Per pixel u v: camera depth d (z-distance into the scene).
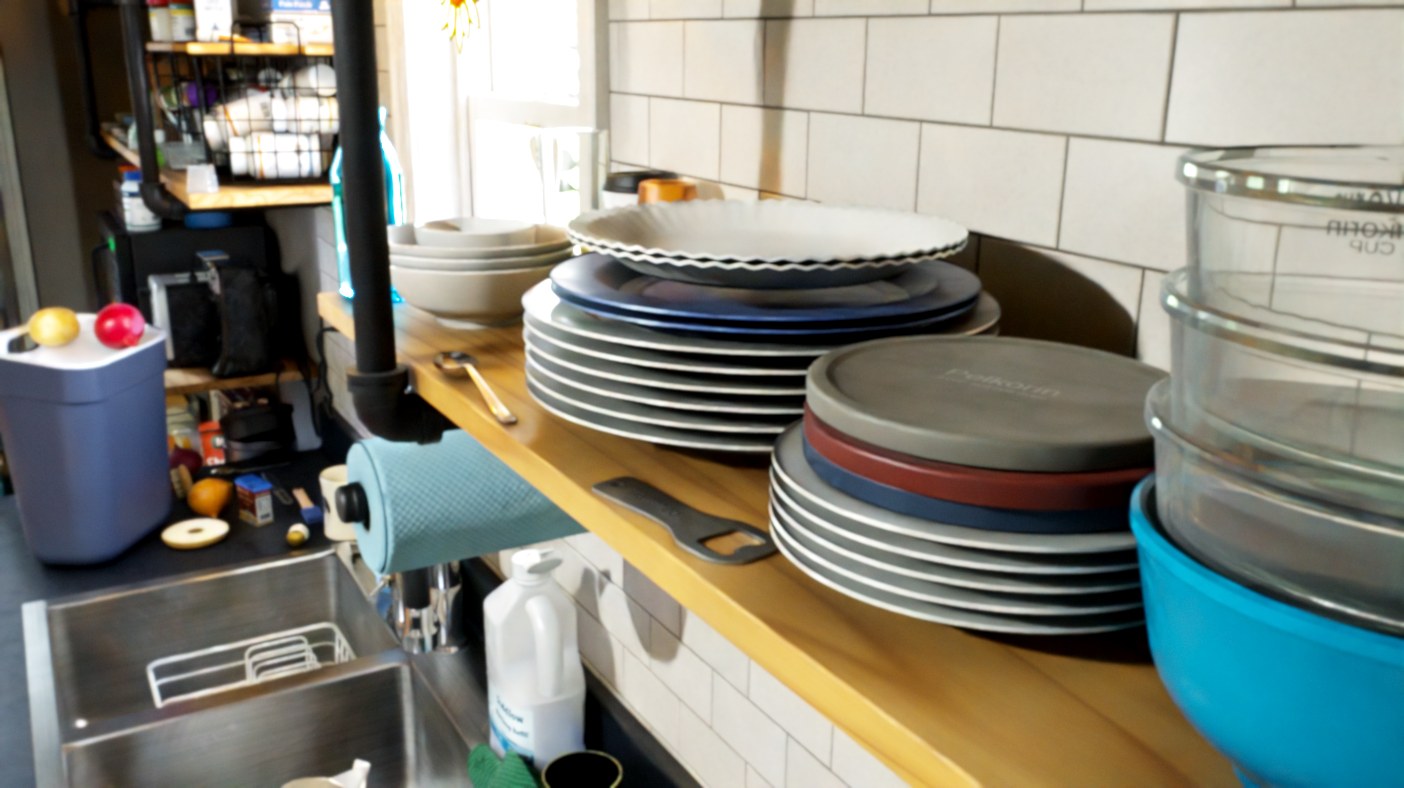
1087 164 0.650
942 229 0.662
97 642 1.758
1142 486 0.353
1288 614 0.276
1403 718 0.268
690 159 1.021
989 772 0.346
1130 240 0.631
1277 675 0.285
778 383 0.570
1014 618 0.406
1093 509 0.393
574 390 0.621
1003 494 0.392
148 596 1.780
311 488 2.195
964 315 0.635
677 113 1.030
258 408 2.379
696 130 1.006
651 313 0.593
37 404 1.746
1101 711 0.379
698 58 0.987
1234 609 0.287
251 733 1.490
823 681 0.404
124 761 1.416
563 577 1.414
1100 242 0.649
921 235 0.675
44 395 1.738
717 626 0.464
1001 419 0.424
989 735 0.365
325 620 1.935
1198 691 0.313
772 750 1.037
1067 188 0.664
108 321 1.804
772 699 1.025
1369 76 0.511
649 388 0.593
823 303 0.651
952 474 0.396
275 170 1.731
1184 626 0.310
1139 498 0.344
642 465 0.598
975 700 0.384
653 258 0.572
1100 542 0.396
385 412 0.773
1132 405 0.443
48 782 1.307
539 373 0.651
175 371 2.377
